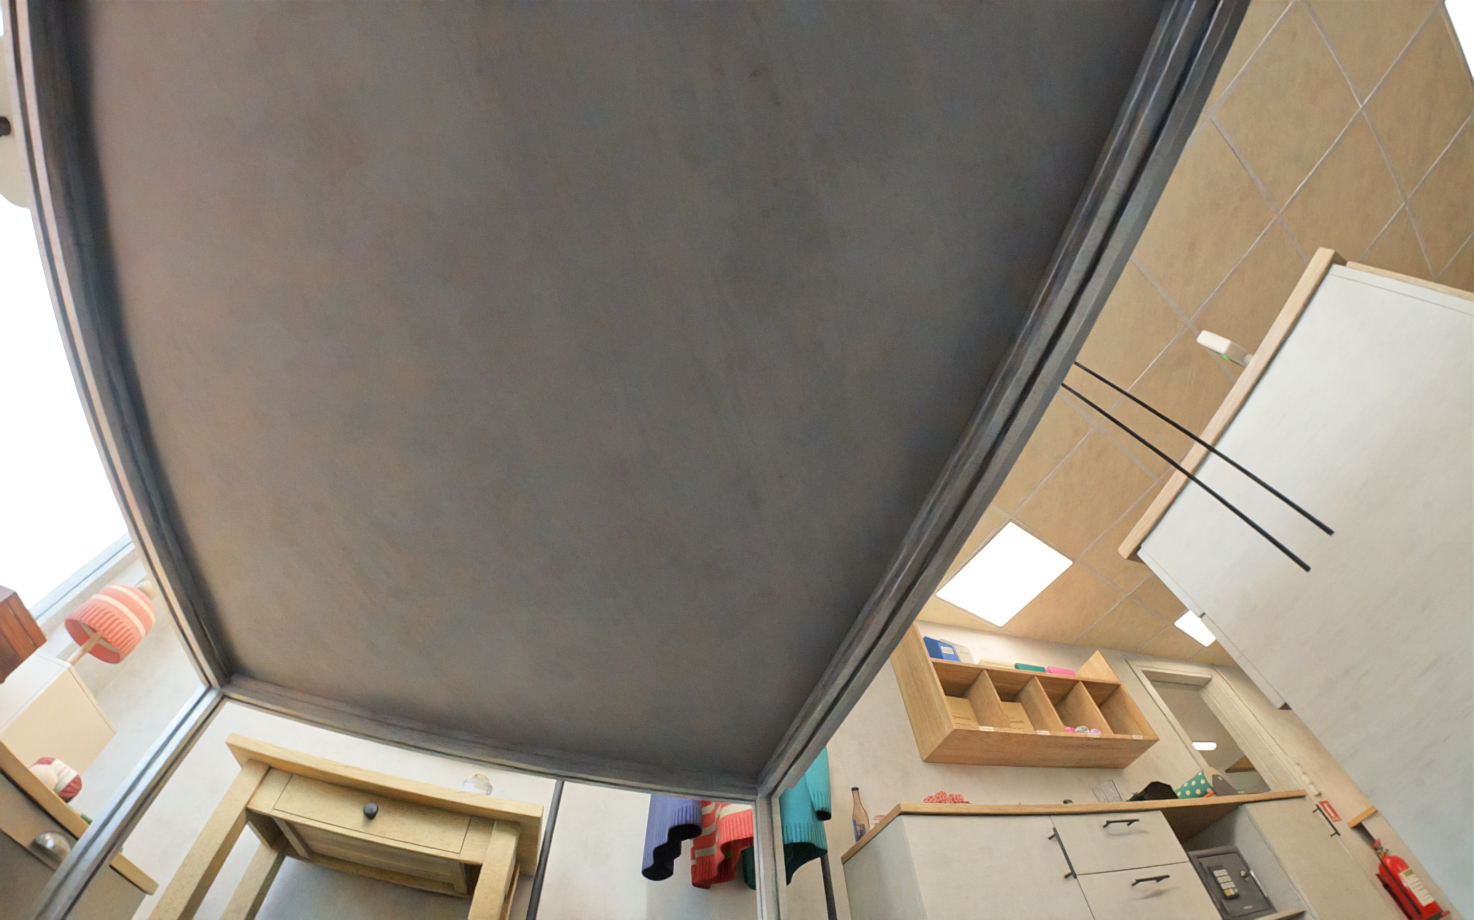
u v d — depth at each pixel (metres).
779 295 0.575
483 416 0.638
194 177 0.453
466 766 1.567
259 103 0.425
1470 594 0.412
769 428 0.665
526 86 0.449
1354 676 0.519
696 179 0.507
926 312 0.590
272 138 0.445
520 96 0.453
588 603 0.817
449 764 1.552
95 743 0.919
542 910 1.289
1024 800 2.063
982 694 2.310
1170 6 0.399
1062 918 1.239
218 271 0.512
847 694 0.894
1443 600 0.439
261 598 0.800
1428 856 0.377
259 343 0.565
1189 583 0.803
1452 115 1.464
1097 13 0.417
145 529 0.654
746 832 1.216
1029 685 2.422
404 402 0.622
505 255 0.537
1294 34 1.391
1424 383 0.494
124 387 0.571
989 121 0.479
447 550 0.751
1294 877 1.476
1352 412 0.585
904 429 0.672
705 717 0.994
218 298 0.529
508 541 0.746
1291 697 0.592
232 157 0.449
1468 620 0.408
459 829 1.091
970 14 0.424
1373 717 0.484
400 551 0.750
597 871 1.429
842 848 1.705
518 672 0.907
